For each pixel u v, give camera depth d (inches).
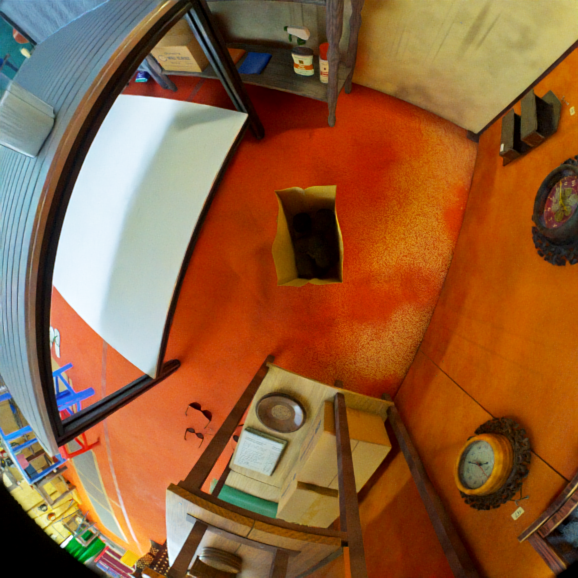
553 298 15.30
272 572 4.45
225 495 29.91
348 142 42.39
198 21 14.91
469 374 22.58
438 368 29.45
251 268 40.24
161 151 32.70
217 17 31.54
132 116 33.61
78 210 31.87
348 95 43.45
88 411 14.64
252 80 35.43
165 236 31.36
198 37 17.35
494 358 19.95
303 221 36.33
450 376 25.88
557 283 15.38
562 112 17.42
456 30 22.54
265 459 31.12
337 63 26.02
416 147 42.37
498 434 12.54
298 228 36.79
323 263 31.99
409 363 38.62
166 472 34.73
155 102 33.78
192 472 10.51
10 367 6.52
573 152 15.75
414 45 28.81
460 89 33.44
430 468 18.40
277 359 38.73
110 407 18.06
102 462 33.19
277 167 41.93
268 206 41.25
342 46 34.53
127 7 9.87
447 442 19.08
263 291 39.87
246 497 30.06
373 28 28.38
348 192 41.48
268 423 32.11
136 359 29.40
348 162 42.01
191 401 37.56
